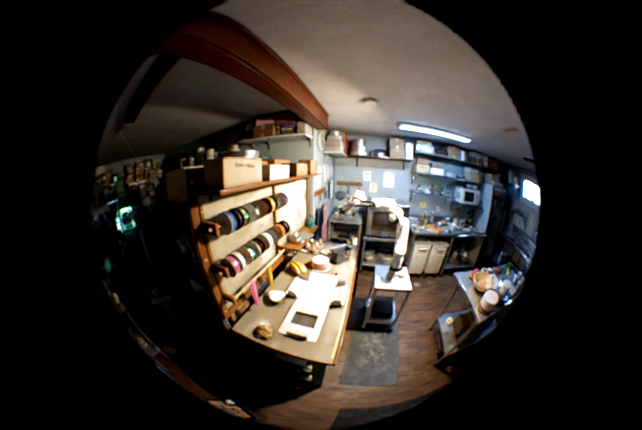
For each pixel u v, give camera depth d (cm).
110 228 108.0
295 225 167.9
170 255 74.4
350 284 122.0
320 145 195.0
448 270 236.9
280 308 95.5
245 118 171.6
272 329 75.3
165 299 82.1
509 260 120.2
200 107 106.9
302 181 176.4
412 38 29.3
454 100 70.6
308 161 150.9
